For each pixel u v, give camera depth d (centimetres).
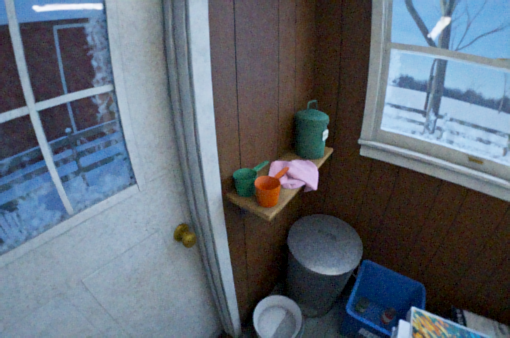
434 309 88.0
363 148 95.1
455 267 74.5
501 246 54.6
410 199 86.0
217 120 52.3
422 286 86.7
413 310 35.1
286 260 139.7
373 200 101.2
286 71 74.9
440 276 82.0
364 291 116.6
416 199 83.7
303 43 81.3
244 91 58.0
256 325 93.2
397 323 93.4
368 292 114.5
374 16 67.2
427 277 88.1
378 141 91.6
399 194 89.6
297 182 67.6
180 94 45.2
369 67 78.4
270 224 97.6
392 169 88.6
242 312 100.0
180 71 42.1
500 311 56.7
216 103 50.4
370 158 95.2
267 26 58.1
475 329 56.4
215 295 81.8
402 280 95.9
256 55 57.9
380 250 106.7
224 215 65.2
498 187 51.8
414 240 89.6
